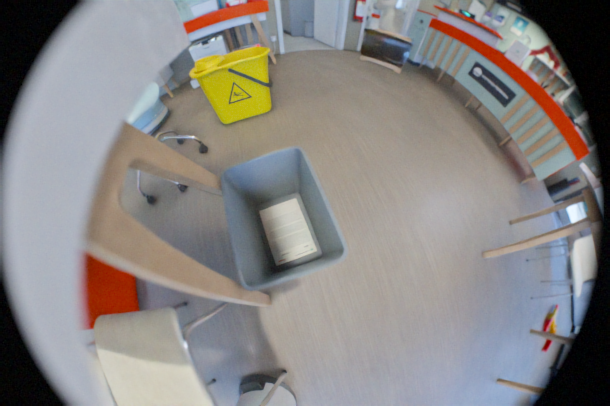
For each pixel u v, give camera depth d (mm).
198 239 680
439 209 689
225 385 420
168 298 571
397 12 1913
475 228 631
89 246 65
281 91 1096
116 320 165
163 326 170
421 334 475
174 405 106
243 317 554
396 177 764
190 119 1048
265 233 678
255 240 561
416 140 872
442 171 779
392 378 407
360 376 433
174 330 169
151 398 102
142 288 580
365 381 419
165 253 164
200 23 683
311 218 652
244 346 505
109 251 83
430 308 516
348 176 771
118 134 105
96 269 361
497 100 678
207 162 846
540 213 320
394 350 465
